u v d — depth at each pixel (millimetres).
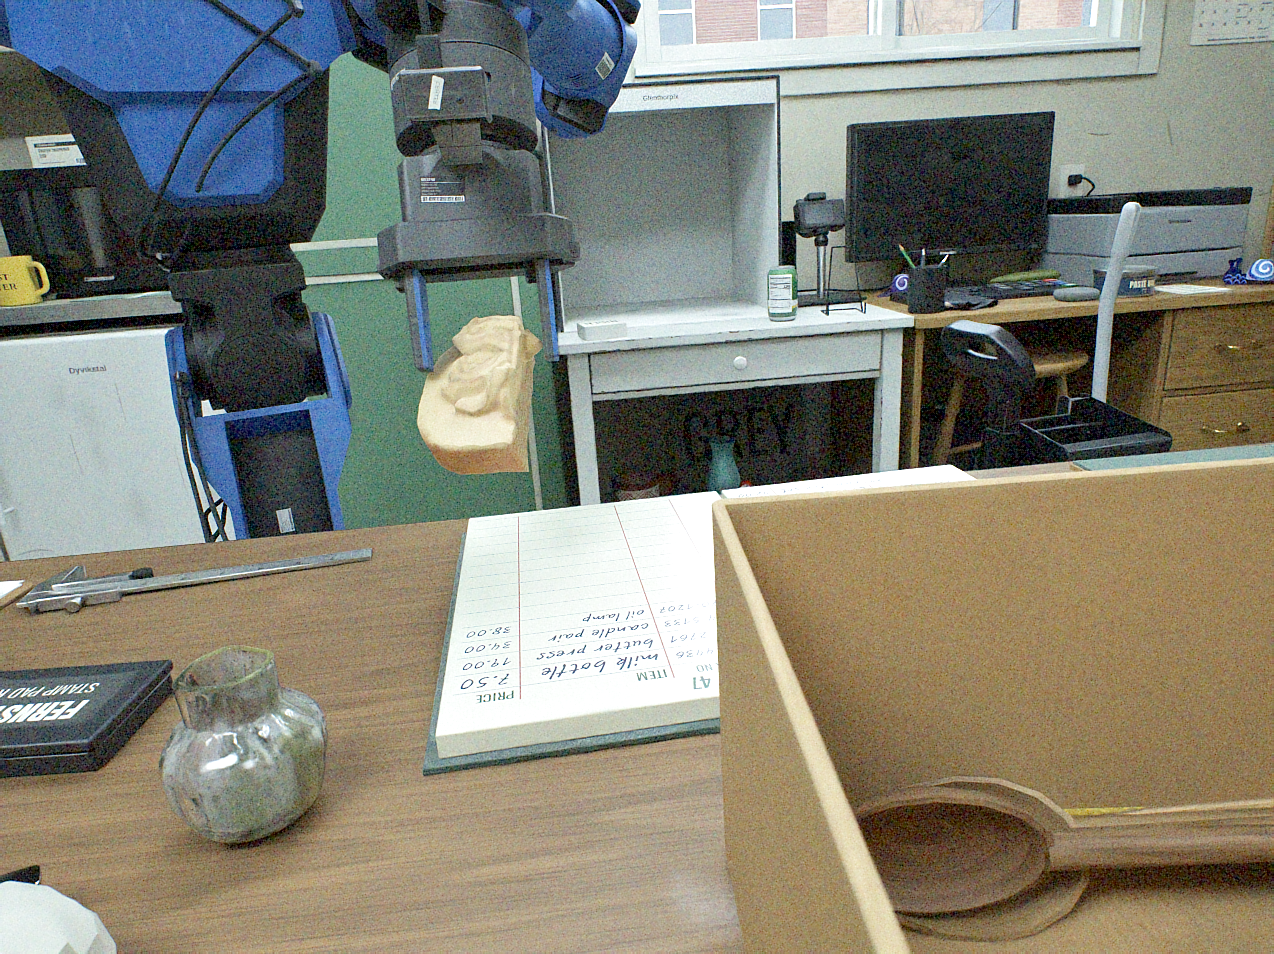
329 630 490
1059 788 297
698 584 481
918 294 1802
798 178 2260
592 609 459
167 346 875
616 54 680
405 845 315
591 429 1744
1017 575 269
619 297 2282
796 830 151
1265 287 1855
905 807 253
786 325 1711
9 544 1741
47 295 1969
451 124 436
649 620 443
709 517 584
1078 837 246
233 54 744
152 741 393
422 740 379
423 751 371
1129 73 2245
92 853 323
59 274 1738
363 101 1650
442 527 645
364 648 466
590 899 285
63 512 1731
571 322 1950
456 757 361
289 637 485
